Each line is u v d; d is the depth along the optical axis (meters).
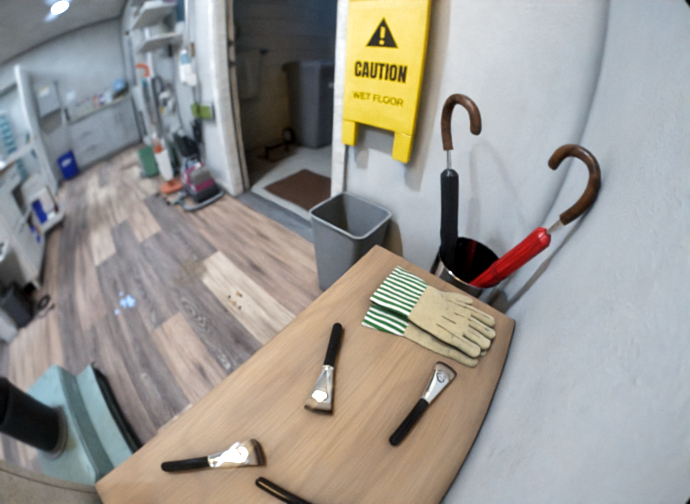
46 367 0.594
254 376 0.365
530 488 0.110
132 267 1.160
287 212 1.578
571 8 0.211
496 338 0.422
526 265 0.589
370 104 0.691
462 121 0.593
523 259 0.426
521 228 0.628
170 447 0.252
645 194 0.124
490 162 0.602
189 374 0.781
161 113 1.721
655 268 0.094
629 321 0.112
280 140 2.731
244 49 1.661
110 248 1.268
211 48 1.030
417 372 0.380
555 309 0.290
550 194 0.519
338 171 0.979
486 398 0.334
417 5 0.421
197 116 1.457
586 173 0.321
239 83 1.799
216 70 1.124
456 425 0.306
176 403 0.687
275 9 1.698
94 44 1.767
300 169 2.093
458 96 0.394
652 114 0.099
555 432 0.136
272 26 1.808
